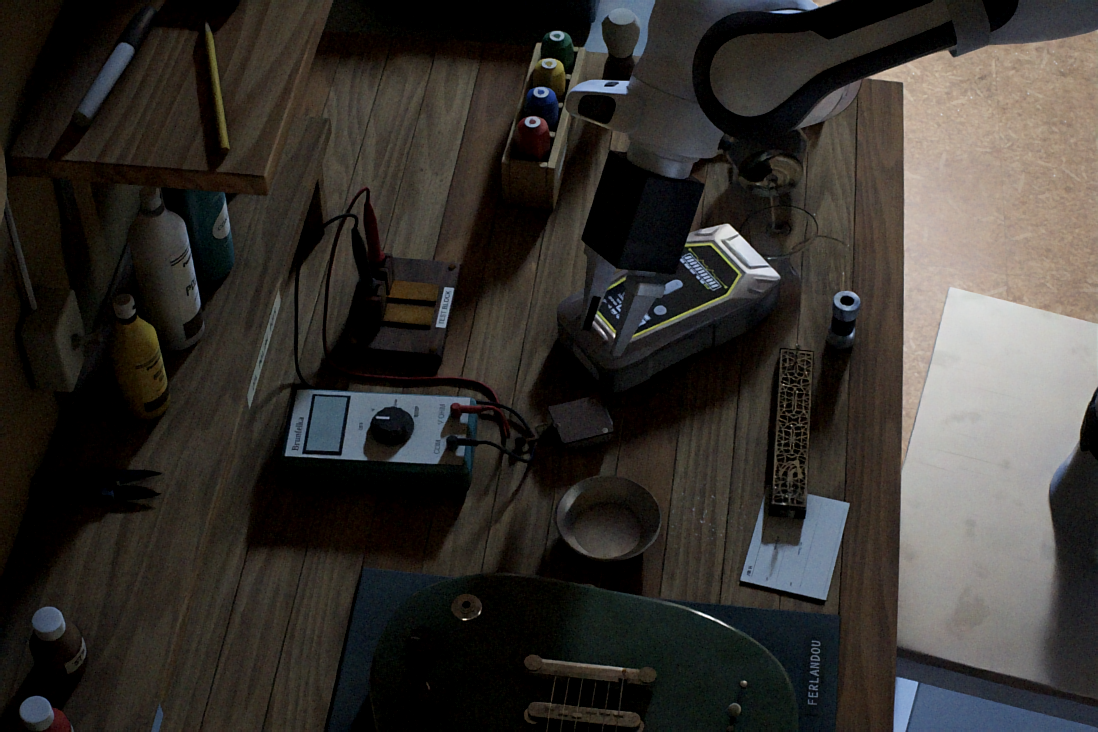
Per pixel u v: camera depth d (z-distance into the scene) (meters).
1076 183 3.216
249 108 1.398
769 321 1.798
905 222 3.152
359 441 1.661
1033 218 3.160
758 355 1.771
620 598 1.536
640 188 1.583
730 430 1.714
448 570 1.617
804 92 1.426
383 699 1.475
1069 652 1.784
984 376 2.010
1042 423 1.968
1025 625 1.806
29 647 1.376
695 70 1.469
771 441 1.705
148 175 1.364
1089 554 1.853
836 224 1.882
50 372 1.464
